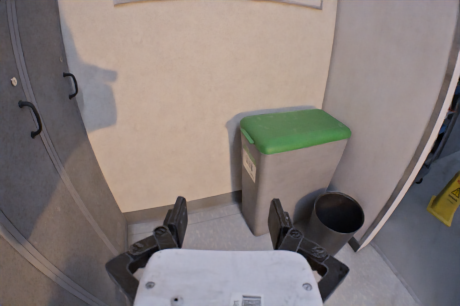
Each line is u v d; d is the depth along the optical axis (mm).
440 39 422
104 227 750
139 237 1068
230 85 909
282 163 817
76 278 418
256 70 908
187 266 100
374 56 725
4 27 227
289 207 1044
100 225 715
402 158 686
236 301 79
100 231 699
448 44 399
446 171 1554
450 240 896
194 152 1038
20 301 183
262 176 834
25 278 227
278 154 779
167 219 155
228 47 810
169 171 1048
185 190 1155
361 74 822
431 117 532
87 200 655
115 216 925
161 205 1158
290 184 922
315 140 805
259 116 933
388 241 1011
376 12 637
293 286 89
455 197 968
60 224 434
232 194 1296
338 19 853
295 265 104
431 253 863
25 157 336
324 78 1052
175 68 787
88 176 709
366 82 805
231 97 943
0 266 174
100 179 835
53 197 433
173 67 782
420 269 797
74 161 608
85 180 674
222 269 99
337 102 1019
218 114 968
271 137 778
